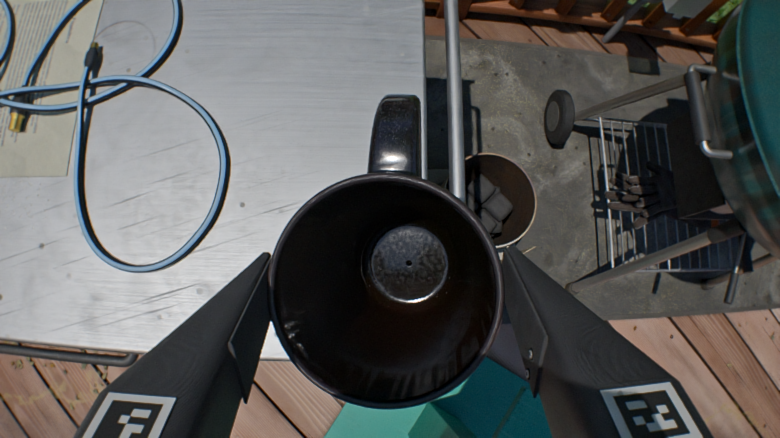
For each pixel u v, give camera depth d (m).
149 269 0.357
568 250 1.312
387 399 0.160
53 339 0.346
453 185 0.476
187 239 0.371
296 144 0.393
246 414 1.165
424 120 0.406
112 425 0.092
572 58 1.422
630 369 0.107
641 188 1.123
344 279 0.251
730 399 1.284
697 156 0.914
